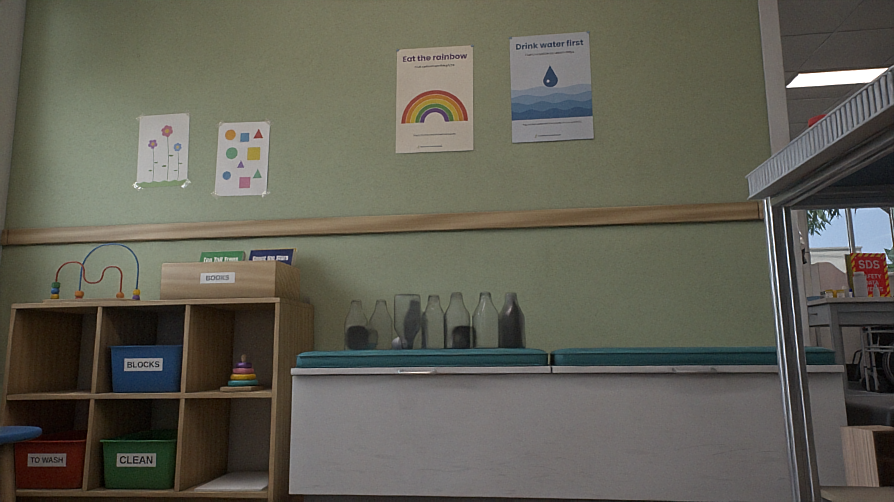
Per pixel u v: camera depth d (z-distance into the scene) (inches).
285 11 100.91
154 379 80.78
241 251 92.35
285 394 80.15
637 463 67.06
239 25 101.51
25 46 105.68
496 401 69.84
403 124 95.38
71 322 93.35
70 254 98.71
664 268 87.37
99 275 97.55
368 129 96.00
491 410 69.75
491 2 96.83
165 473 78.66
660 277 87.24
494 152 93.00
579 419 68.47
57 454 80.51
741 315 85.17
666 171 89.46
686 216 87.51
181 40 102.35
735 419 66.58
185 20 102.84
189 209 97.49
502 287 89.68
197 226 96.20
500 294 89.56
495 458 68.89
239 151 97.96
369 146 95.54
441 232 92.05
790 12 161.77
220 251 92.79
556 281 88.89
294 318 83.95
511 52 95.08
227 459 89.50
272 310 92.36
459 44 96.38
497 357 70.12
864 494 40.64
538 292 88.95
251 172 97.15
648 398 67.95
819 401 65.89
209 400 84.91
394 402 71.19
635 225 88.79
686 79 91.22
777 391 66.52
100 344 81.61
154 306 83.17
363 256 92.92
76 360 94.16
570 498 67.33
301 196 95.60
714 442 66.47
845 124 32.17
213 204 97.14
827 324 181.79
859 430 50.96
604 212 88.98
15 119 103.71
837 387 65.90
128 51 103.20
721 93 90.28
